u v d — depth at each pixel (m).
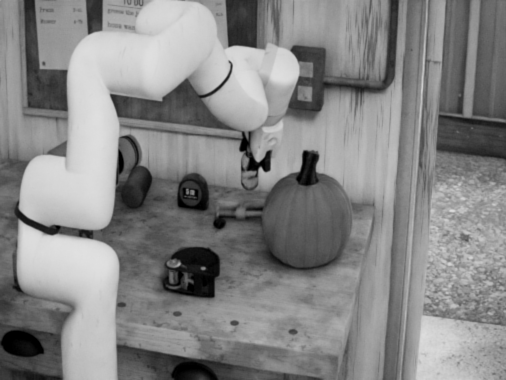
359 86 2.503
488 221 4.690
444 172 5.125
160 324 2.135
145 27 1.810
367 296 2.704
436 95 2.657
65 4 2.627
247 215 2.517
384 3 2.454
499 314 4.024
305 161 2.305
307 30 2.518
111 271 1.731
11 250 2.377
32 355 2.266
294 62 2.054
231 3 2.532
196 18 1.762
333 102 2.560
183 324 2.137
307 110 2.582
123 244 2.415
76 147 1.704
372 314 2.717
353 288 2.271
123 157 2.287
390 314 2.701
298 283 2.285
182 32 1.733
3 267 2.311
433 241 4.522
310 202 2.262
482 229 4.624
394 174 2.583
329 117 2.575
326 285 2.280
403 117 2.527
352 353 2.767
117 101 2.682
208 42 1.786
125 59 1.704
